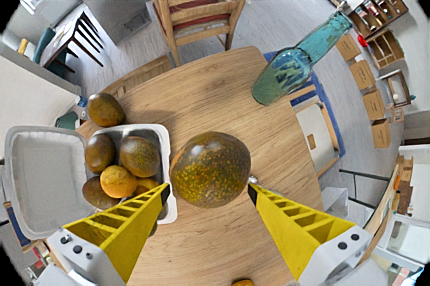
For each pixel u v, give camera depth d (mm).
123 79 882
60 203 134
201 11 471
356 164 1243
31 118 449
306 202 308
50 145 134
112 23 702
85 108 914
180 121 284
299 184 307
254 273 277
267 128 305
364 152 1287
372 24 1071
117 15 667
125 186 190
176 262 257
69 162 182
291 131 313
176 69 290
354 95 1323
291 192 303
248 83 307
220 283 264
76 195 183
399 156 1586
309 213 58
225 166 94
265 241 288
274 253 288
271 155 302
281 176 302
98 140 191
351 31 1608
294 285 1039
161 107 281
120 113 238
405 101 1118
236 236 281
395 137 1623
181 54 1057
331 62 1296
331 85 1251
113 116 223
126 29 970
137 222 56
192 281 256
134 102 274
